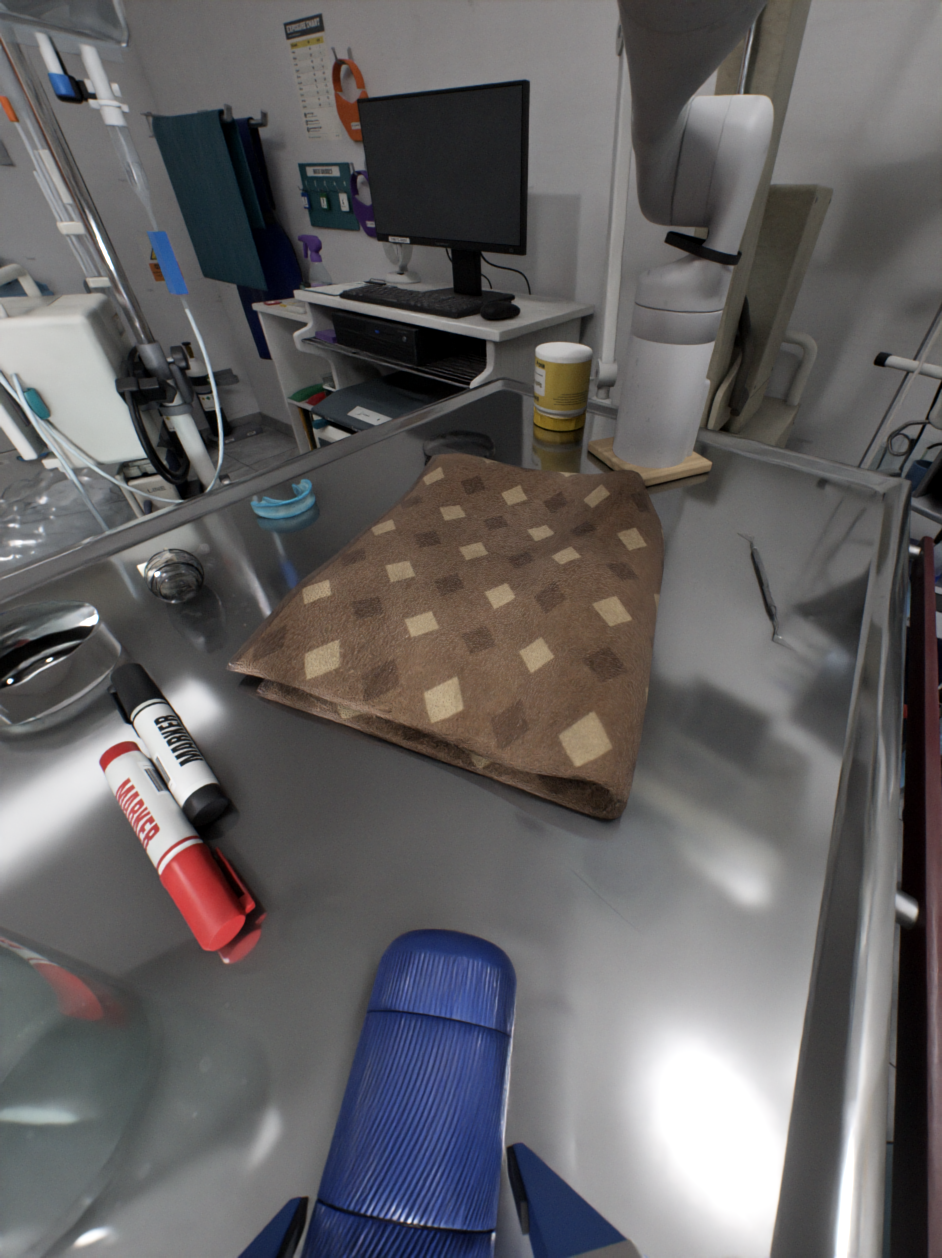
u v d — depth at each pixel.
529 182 1.291
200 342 0.501
